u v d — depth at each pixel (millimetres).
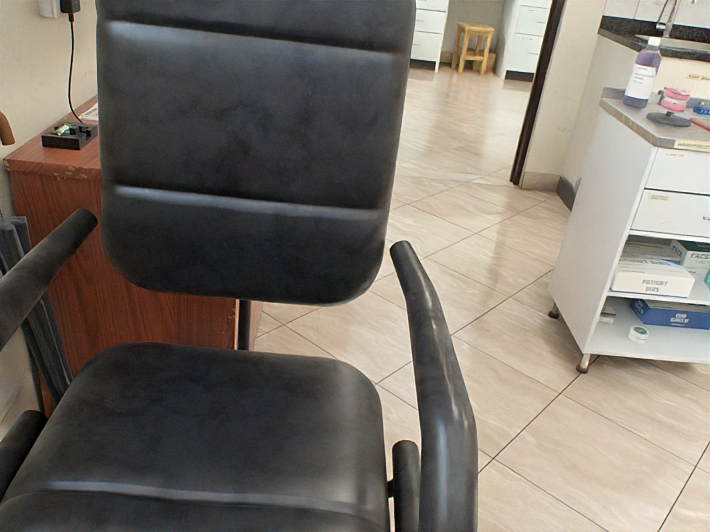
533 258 2817
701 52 2769
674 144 1690
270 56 925
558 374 2068
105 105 954
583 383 2041
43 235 1265
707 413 1977
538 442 1773
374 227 1034
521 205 3373
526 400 1931
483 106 5284
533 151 3515
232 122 957
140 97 942
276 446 904
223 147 969
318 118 957
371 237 1037
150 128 959
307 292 1065
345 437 938
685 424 1917
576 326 2092
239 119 955
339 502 835
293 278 1052
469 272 2628
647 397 2014
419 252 2739
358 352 2049
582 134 3312
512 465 1684
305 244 1028
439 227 2997
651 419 1920
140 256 1032
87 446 865
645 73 1912
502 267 2704
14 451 923
